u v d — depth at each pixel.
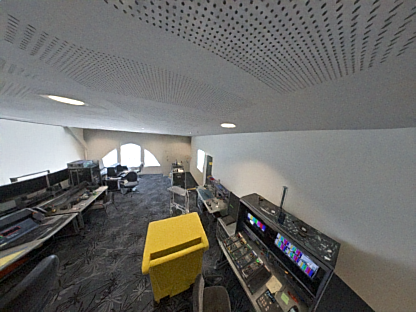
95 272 1.405
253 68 0.316
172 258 1.019
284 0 0.132
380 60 0.196
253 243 1.720
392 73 0.224
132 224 2.576
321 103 0.471
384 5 0.132
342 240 0.830
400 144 0.588
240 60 0.289
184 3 0.151
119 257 1.717
